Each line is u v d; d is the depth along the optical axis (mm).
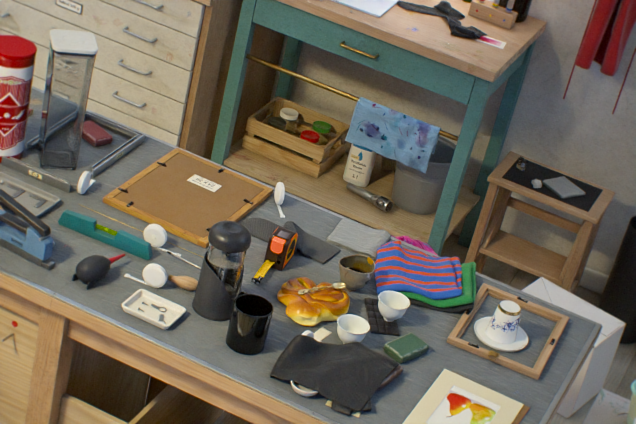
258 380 2954
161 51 4835
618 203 5158
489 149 5203
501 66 4580
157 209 3404
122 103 4982
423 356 3146
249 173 5099
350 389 2960
